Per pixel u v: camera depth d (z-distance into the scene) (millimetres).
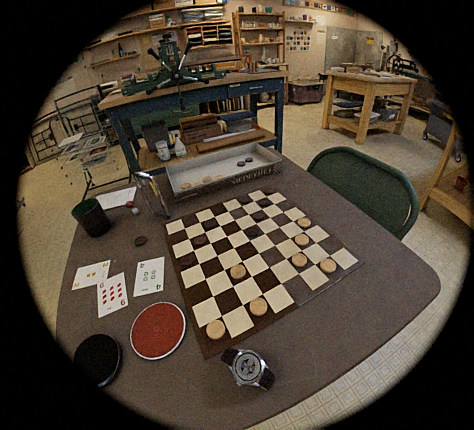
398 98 3562
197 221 537
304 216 522
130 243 496
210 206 583
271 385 238
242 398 251
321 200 570
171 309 352
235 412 237
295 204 561
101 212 508
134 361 291
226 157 803
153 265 439
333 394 723
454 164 2055
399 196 540
